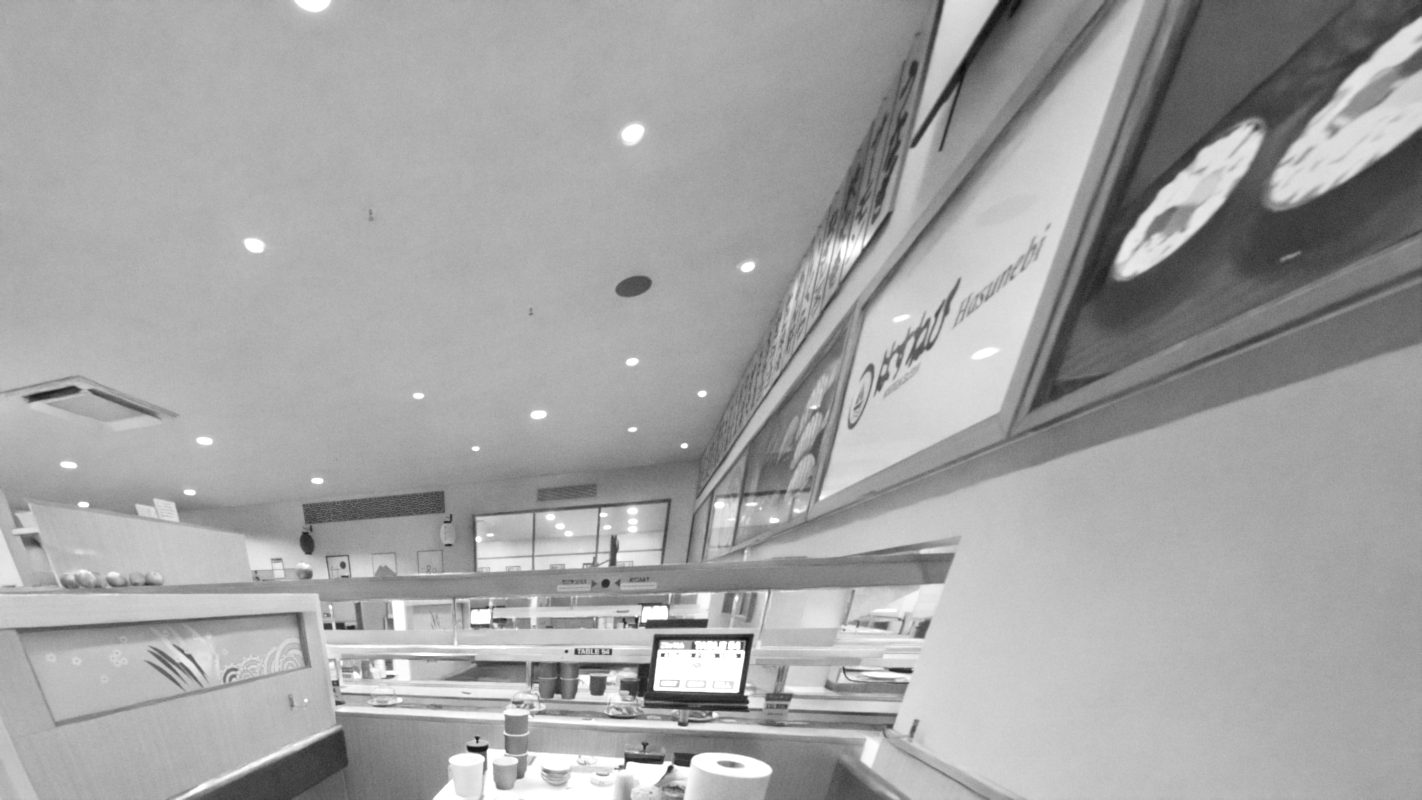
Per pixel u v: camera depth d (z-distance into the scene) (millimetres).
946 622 1028
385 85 1544
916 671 1116
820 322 2044
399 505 7377
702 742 1437
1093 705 689
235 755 1351
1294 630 489
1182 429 611
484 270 2432
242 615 1337
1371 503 446
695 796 804
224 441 4897
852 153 1830
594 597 7089
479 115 1648
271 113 1623
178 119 1635
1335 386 478
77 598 925
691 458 5977
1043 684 775
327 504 7702
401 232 2165
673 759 1406
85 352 3115
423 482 6853
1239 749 523
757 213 2109
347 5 1333
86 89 1532
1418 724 407
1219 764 539
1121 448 688
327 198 1972
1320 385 489
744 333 3094
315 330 2931
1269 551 515
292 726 1574
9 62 1451
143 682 1096
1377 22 466
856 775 1202
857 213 1710
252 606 1354
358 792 1914
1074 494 755
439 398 3979
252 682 1385
